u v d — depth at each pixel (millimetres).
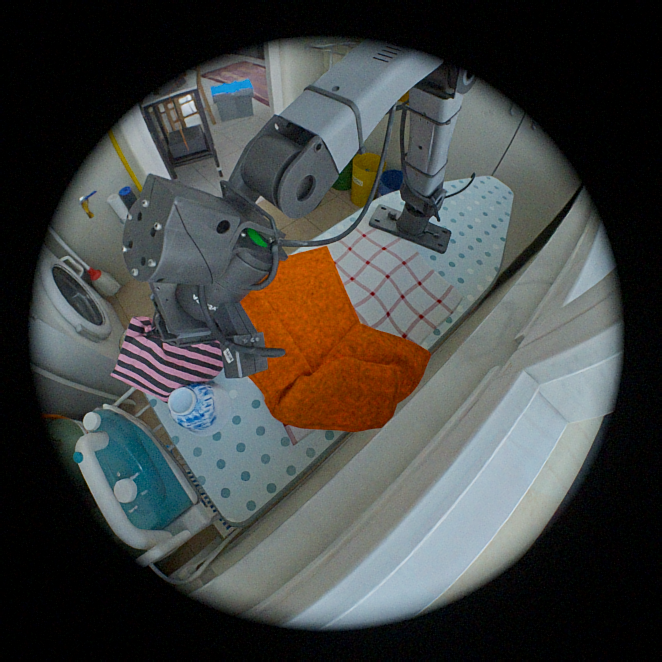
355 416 423
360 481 275
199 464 393
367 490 271
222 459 398
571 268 350
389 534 184
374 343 458
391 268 555
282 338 462
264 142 199
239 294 257
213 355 407
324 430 421
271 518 840
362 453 286
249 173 211
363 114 194
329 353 452
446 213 632
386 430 297
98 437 323
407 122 1424
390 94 196
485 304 1271
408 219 546
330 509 263
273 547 246
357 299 522
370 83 182
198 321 266
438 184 446
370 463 282
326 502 265
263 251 238
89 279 1337
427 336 493
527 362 238
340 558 201
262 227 215
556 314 267
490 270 564
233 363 244
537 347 245
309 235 1728
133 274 170
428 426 300
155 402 429
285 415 409
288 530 253
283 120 209
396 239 587
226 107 2209
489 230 616
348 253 567
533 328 304
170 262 164
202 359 392
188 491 365
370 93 184
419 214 533
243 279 241
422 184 431
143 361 333
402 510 198
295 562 241
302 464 400
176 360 359
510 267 1523
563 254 420
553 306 299
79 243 1158
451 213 633
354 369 426
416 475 239
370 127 211
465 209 642
